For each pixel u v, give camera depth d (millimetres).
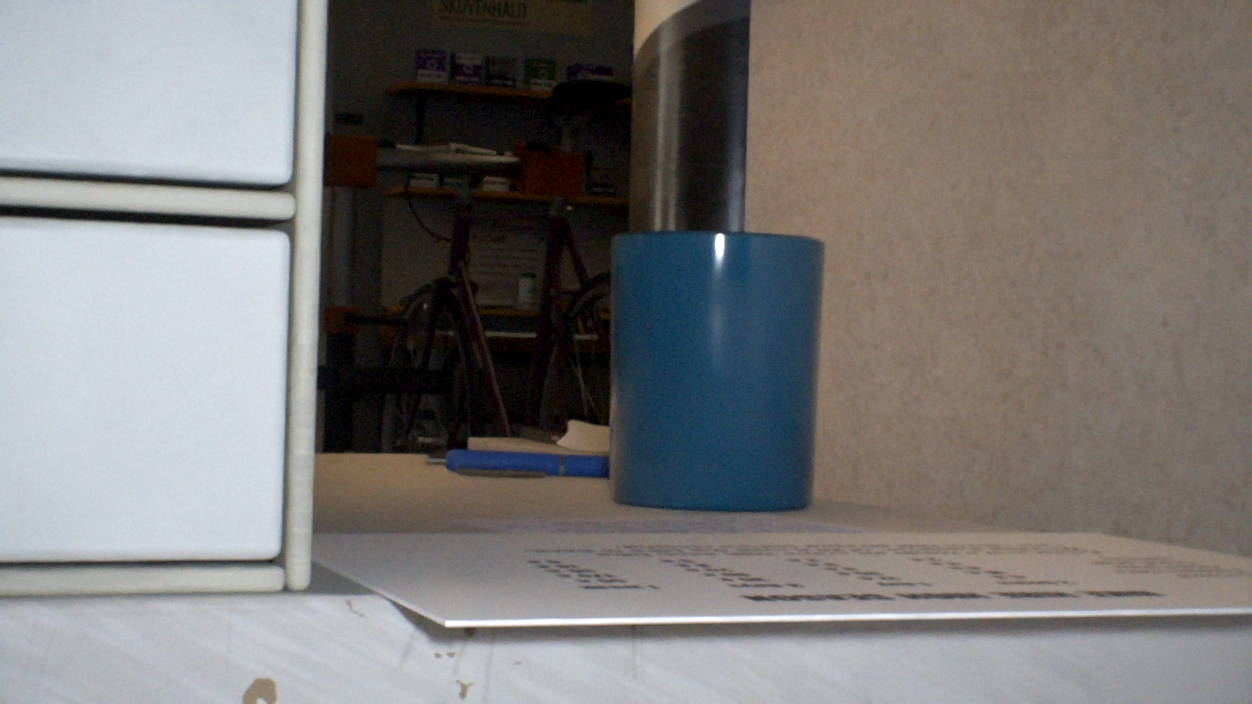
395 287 6473
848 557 574
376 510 713
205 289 456
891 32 968
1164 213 777
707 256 751
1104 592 503
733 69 1106
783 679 506
